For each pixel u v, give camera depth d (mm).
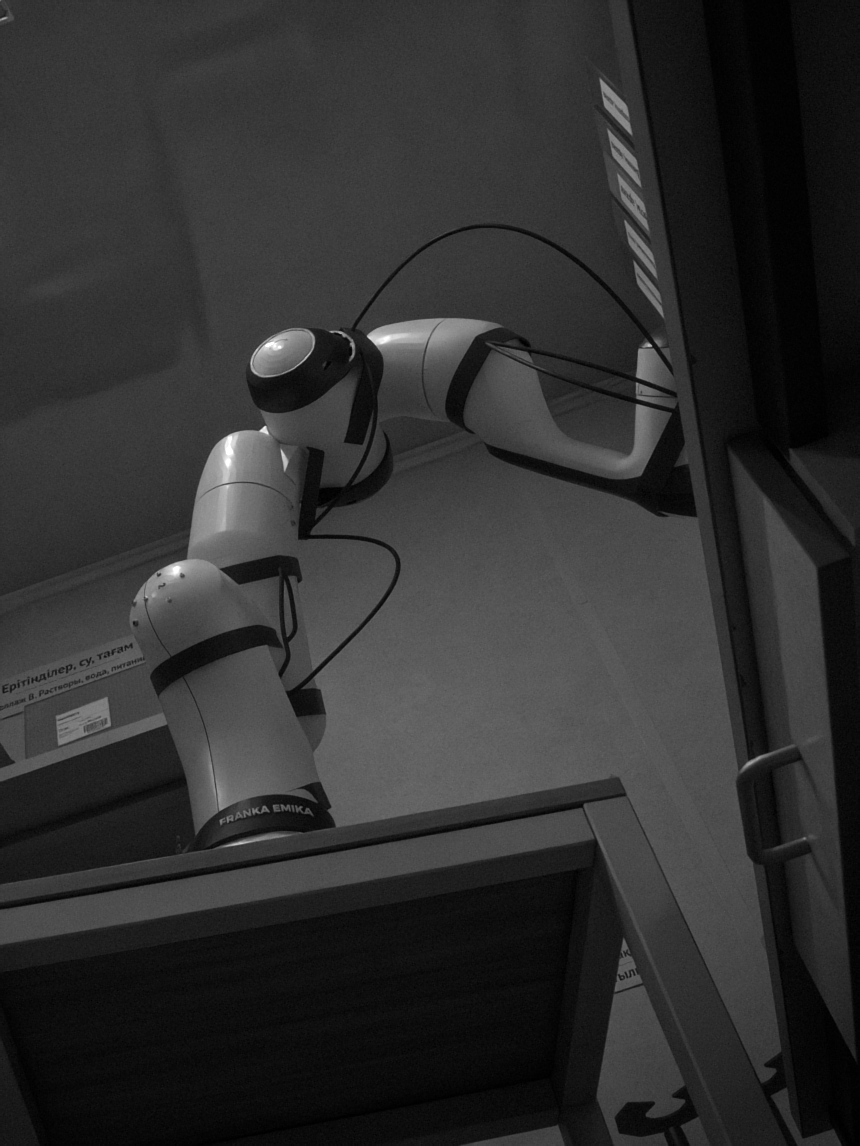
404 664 2786
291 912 846
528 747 2533
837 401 654
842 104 582
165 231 2833
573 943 953
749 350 648
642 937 793
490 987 989
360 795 2572
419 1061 1035
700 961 777
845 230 621
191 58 2626
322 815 1068
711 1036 740
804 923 906
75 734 2453
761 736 829
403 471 3248
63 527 3244
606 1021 986
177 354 3012
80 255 2835
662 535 2829
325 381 1381
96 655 3091
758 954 2094
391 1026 999
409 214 2897
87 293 2889
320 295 2980
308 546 3152
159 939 842
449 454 3237
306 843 866
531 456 1332
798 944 953
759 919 2139
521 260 3006
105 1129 1024
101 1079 981
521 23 2686
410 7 2633
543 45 2720
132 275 2881
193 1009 946
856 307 647
